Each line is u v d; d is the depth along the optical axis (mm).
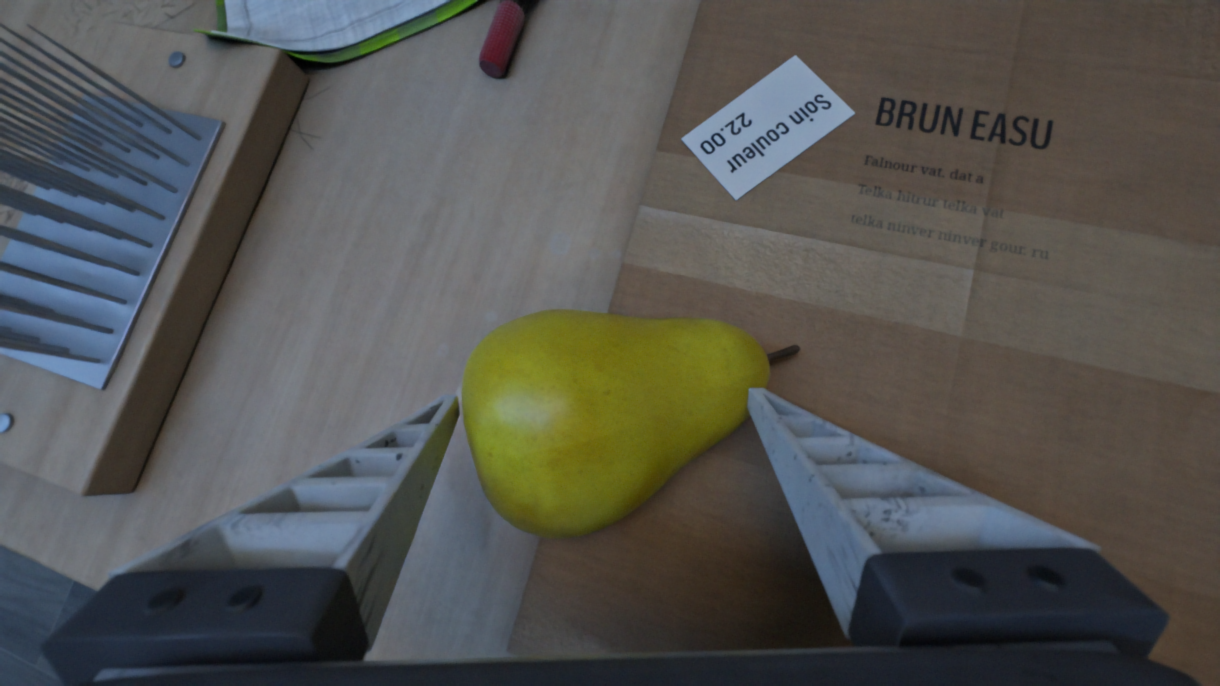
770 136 200
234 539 97
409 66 241
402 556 107
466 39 239
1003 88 191
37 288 222
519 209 217
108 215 223
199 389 224
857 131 196
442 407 143
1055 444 165
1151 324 168
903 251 185
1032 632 76
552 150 220
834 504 98
